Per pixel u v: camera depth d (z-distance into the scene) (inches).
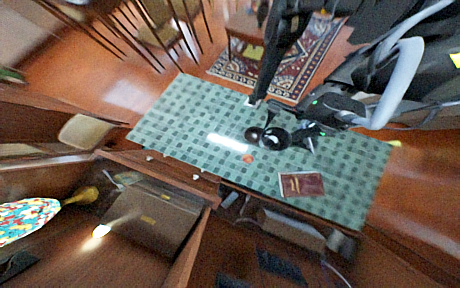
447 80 2.69
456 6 2.93
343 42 60.25
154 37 37.98
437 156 48.89
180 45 57.53
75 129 31.25
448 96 3.32
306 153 21.70
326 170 21.11
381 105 2.18
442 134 50.77
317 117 4.27
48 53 58.29
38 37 53.98
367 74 3.87
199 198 18.58
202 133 22.38
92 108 52.58
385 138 50.33
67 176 17.10
